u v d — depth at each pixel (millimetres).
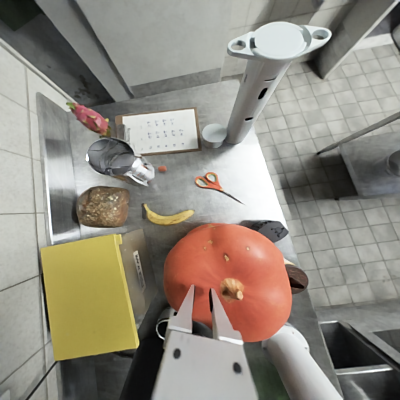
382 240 1169
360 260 1160
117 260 256
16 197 310
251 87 234
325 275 1162
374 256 1157
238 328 188
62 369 303
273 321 186
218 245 221
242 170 420
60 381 298
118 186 439
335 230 1204
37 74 427
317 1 976
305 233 1217
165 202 422
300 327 354
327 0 1004
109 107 481
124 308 244
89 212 340
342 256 1173
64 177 418
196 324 371
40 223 343
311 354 345
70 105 375
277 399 337
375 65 1385
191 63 1120
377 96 1341
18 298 275
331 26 1168
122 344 237
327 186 1258
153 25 860
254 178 414
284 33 185
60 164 415
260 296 194
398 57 1380
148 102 473
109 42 906
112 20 810
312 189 1263
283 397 337
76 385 321
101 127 423
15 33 930
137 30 871
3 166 301
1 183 291
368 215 1203
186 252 225
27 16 837
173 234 407
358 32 1059
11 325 258
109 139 307
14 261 282
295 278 303
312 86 1399
